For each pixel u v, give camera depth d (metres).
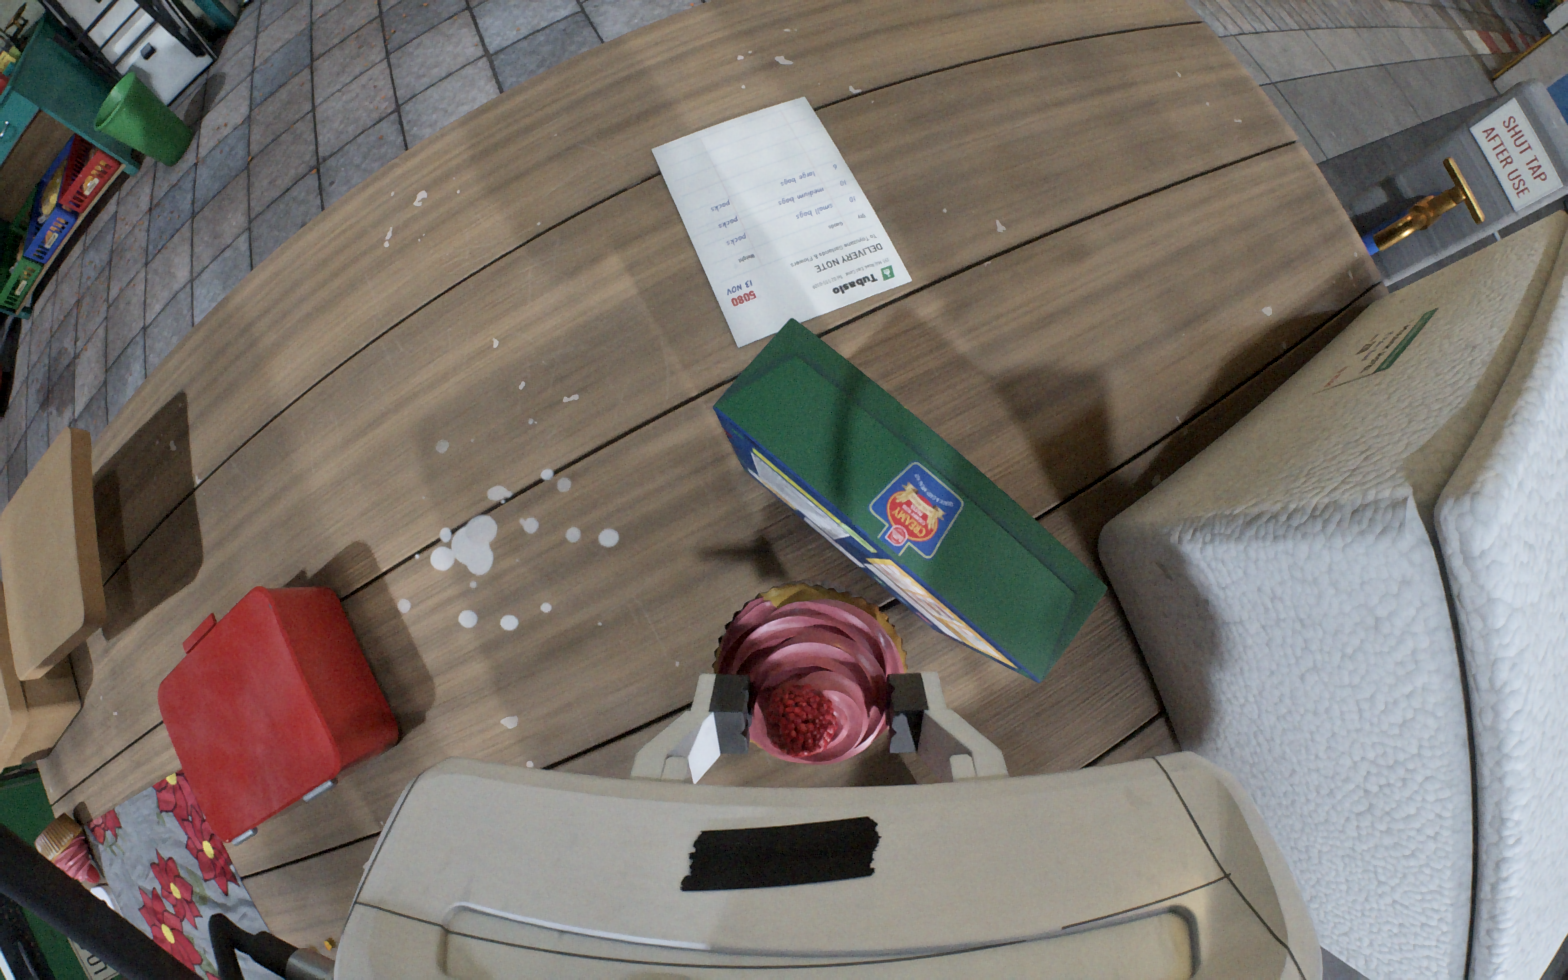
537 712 0.283
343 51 1.254
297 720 0.223
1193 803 0.095
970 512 0.162
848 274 0.305
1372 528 0.111
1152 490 0.283
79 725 0.277
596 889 0.091
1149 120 0.320
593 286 0.308
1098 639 0.283
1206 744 0.241
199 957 0.254
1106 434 0.295
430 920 0.080
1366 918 0.130
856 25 0.328
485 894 0.088
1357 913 0.136
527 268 0.310
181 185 1.224
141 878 0.261
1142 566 0.244
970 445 0.295
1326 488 0.139
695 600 0.289
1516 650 0.067
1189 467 0.275
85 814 0.266
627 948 0.083
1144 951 0.071
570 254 0.310
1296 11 1.267
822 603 0.179
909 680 0.155
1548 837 0.057
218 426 0.304
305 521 0.296
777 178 0.312
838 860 0.097
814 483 0.164
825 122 0.318
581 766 0.280
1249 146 0.319
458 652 0.287
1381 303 0.276
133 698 0.282
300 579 0.292
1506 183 0.236
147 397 0.309
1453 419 0.103
